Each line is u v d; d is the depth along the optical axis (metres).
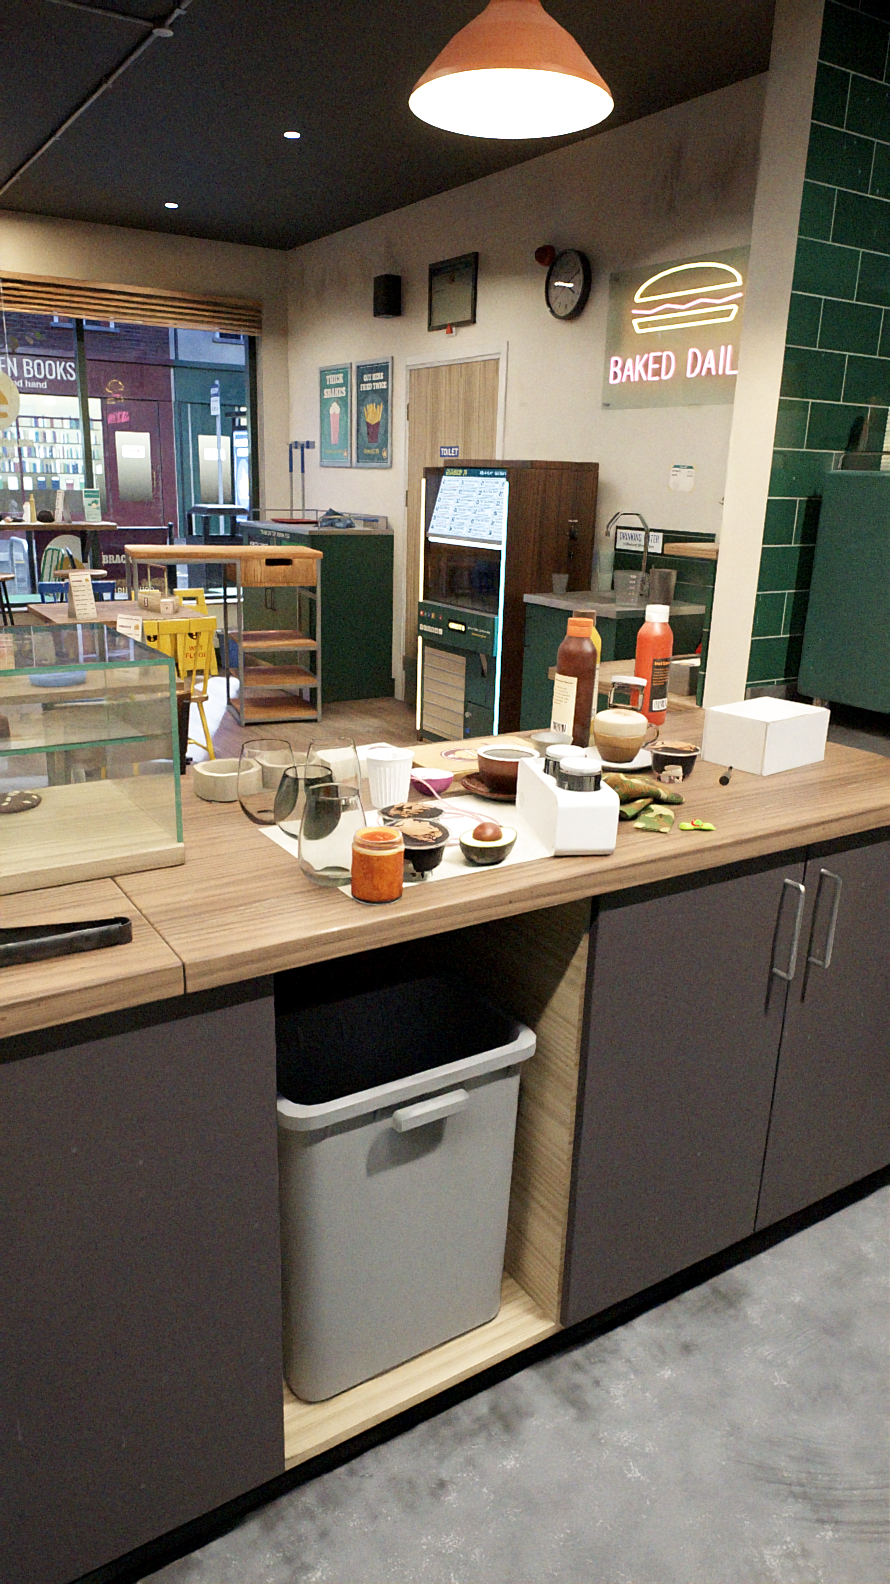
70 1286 1.180
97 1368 1.229
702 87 4.088
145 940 1.175
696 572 4.526
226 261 7.181
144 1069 1.157
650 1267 1.778
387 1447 1.605
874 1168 2.105
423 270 5.984
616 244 4.679
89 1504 1.276
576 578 4.984
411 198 5.869
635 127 4.491
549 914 1.567
